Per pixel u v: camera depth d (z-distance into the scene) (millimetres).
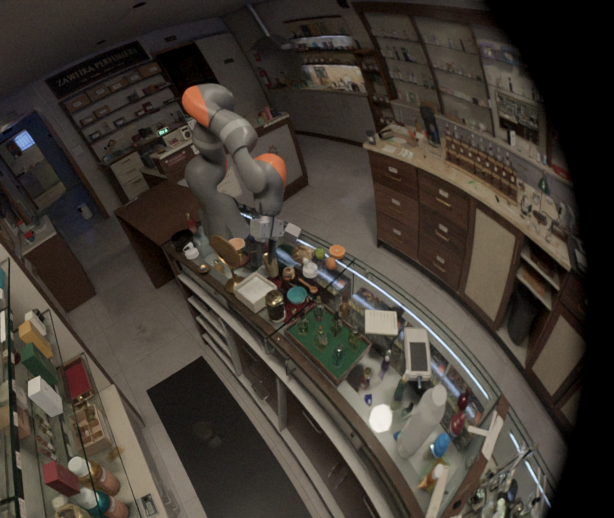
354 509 595
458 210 446
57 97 3943
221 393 1786
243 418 1568
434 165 549
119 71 3843
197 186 1268
